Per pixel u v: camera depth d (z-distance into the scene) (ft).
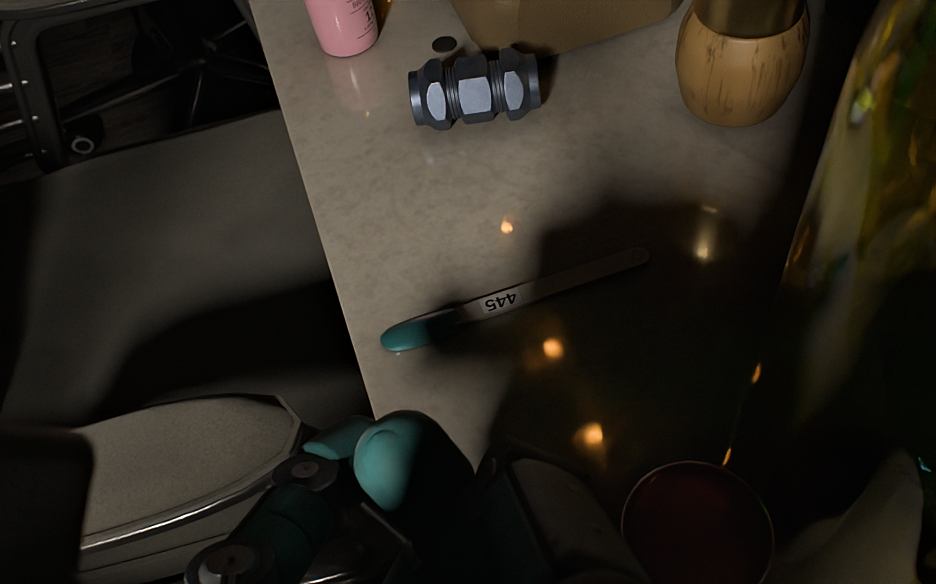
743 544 0.530
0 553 0.217
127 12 6.018
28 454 0.227
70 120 4.921
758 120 1.064
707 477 0.558
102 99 4.874
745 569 0.520
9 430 0.225
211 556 0.534
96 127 5.166
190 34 4.695
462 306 0.972
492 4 1.132
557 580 0.361
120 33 5.872
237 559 0.530
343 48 1.272
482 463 0.526
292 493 0.600
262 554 0.538
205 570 0.524
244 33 5.025
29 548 0.226
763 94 1.011
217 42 4.919
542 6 1.139
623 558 0.378
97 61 5.709
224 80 4.878
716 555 0.529
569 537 0.379
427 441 0.541
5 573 0.219
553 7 1.147
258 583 0.514
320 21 1.236
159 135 5.159
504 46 1.182
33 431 0.233
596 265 0.982
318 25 1.247
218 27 5.758
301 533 0.575
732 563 0.524
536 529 0.399
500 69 1.102
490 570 0.541
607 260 0.984
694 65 1.019
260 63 4.800
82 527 0.244
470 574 0.549
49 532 0.232
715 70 0.999
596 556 0.367
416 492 0.537
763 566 0.520
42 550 0.230
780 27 0.952
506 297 0.971
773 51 0.969
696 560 0.529
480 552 0.522
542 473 0.460
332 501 0.623
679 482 0.559
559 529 0.388
